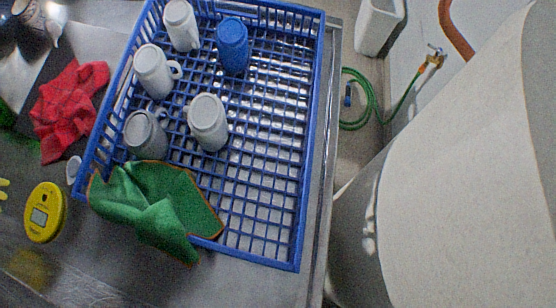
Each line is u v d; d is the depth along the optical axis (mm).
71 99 567
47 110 579
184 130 592
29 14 609
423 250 294
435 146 296
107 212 427
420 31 1237
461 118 252
